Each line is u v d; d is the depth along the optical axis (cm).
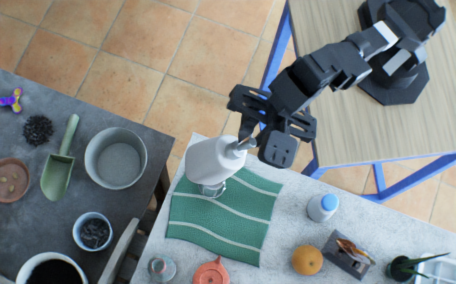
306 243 121.6
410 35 87.9
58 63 229.4
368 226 123.2
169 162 218.5
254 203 123.7
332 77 75.5
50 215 125.1
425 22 90.1
